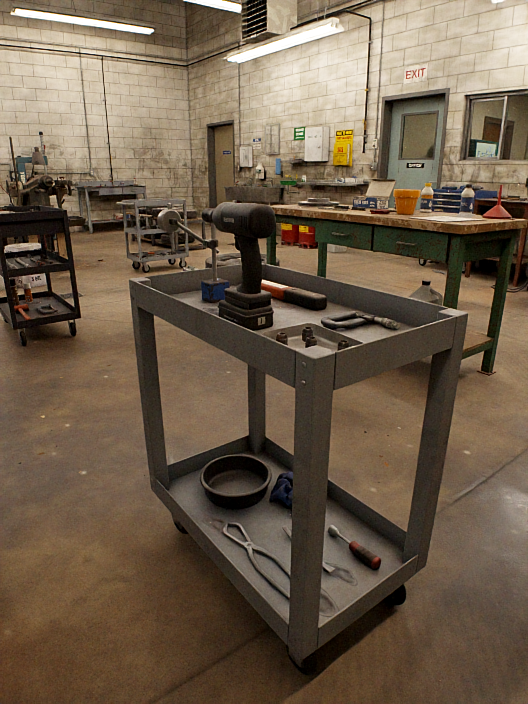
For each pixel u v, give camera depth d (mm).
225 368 2741
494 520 1521
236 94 8740
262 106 8237
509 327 3499
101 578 1298
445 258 2176
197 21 9212
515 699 972
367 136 6590
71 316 3182
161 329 3428
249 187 8287
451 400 991
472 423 2132
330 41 6725
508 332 3386
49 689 995
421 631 1142
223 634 1138
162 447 1395
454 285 2181
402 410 2254
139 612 1195
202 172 10277
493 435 2031
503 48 4894
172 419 2168
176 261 6123
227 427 2102
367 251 6958
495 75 5030
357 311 1156
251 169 8878
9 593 1238
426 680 1022
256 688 1010
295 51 7314
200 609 1207
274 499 1415
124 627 1152
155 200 5573
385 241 2430
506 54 4882
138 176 9917
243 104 8641
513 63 4850
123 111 9337
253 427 1616
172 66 9651
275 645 1111
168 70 9627
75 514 1549
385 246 2437
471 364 2804
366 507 1300
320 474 785
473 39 5119
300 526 824
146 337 1261
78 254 6731
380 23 6005
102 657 1073
